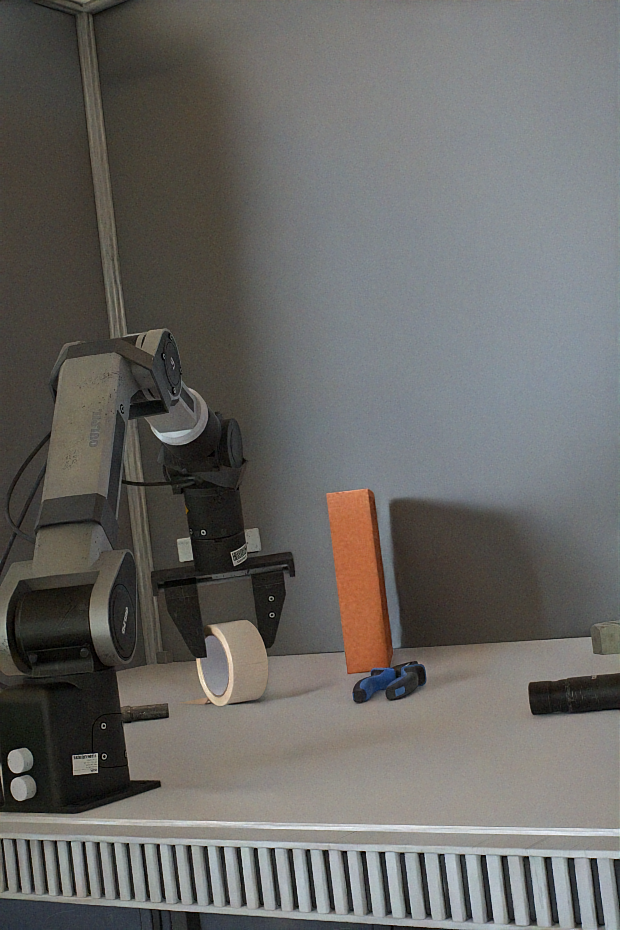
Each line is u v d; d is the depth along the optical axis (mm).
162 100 2181
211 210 2133
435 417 1927
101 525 1076
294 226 2049
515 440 1861
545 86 1825
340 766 1043
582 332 1805
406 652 1895
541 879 732
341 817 857
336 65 2002
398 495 1963
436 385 1925
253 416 2098
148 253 2204
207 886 859
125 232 2229
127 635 1041
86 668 1015
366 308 1984
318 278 2028
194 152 2148
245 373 2105
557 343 1825
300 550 2057
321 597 2038
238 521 1490
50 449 1128
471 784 913
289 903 822
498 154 1865
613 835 741
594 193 1791
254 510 2101
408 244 1944
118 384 1156
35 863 937
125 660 1035
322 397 2029
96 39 2254
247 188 2094
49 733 988
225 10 2109
